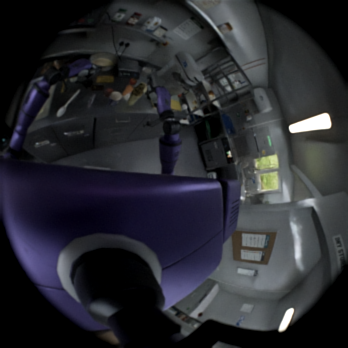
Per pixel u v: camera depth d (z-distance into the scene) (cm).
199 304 94.8
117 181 7.4
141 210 8.2
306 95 43.3
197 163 276.0
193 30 39.8
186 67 64.3
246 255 87.4
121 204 7.0
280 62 50.8
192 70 63.3
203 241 13.3
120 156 140.4
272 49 40.5
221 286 144.4
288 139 175.0
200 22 28.5
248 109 221.7
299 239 44.7
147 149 176.3
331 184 33.6
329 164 36.8
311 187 78.9
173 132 56.1
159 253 8.3
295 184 177.2
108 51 37.8
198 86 158.3
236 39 46.5
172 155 62.9
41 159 42.1
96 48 26.5
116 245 5.7
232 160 235.0
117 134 99.2
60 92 24.0
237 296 111.7
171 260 9.0
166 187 10.7
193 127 288.6
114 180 7.3
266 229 69.5
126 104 65.7
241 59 83.5
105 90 49.9
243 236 86.1
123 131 99.0
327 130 30.1
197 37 50.2
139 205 8.1
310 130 66.5
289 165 189.0
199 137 302.9
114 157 133.4
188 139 263.1
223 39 38.4
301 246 41.7
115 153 134.9
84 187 5.3
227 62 91.3
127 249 6.2
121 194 7.2
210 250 14.3
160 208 9.5
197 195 13.8
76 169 5.5
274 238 63.3
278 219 60.9
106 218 6.0
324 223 18.1
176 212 10.8
